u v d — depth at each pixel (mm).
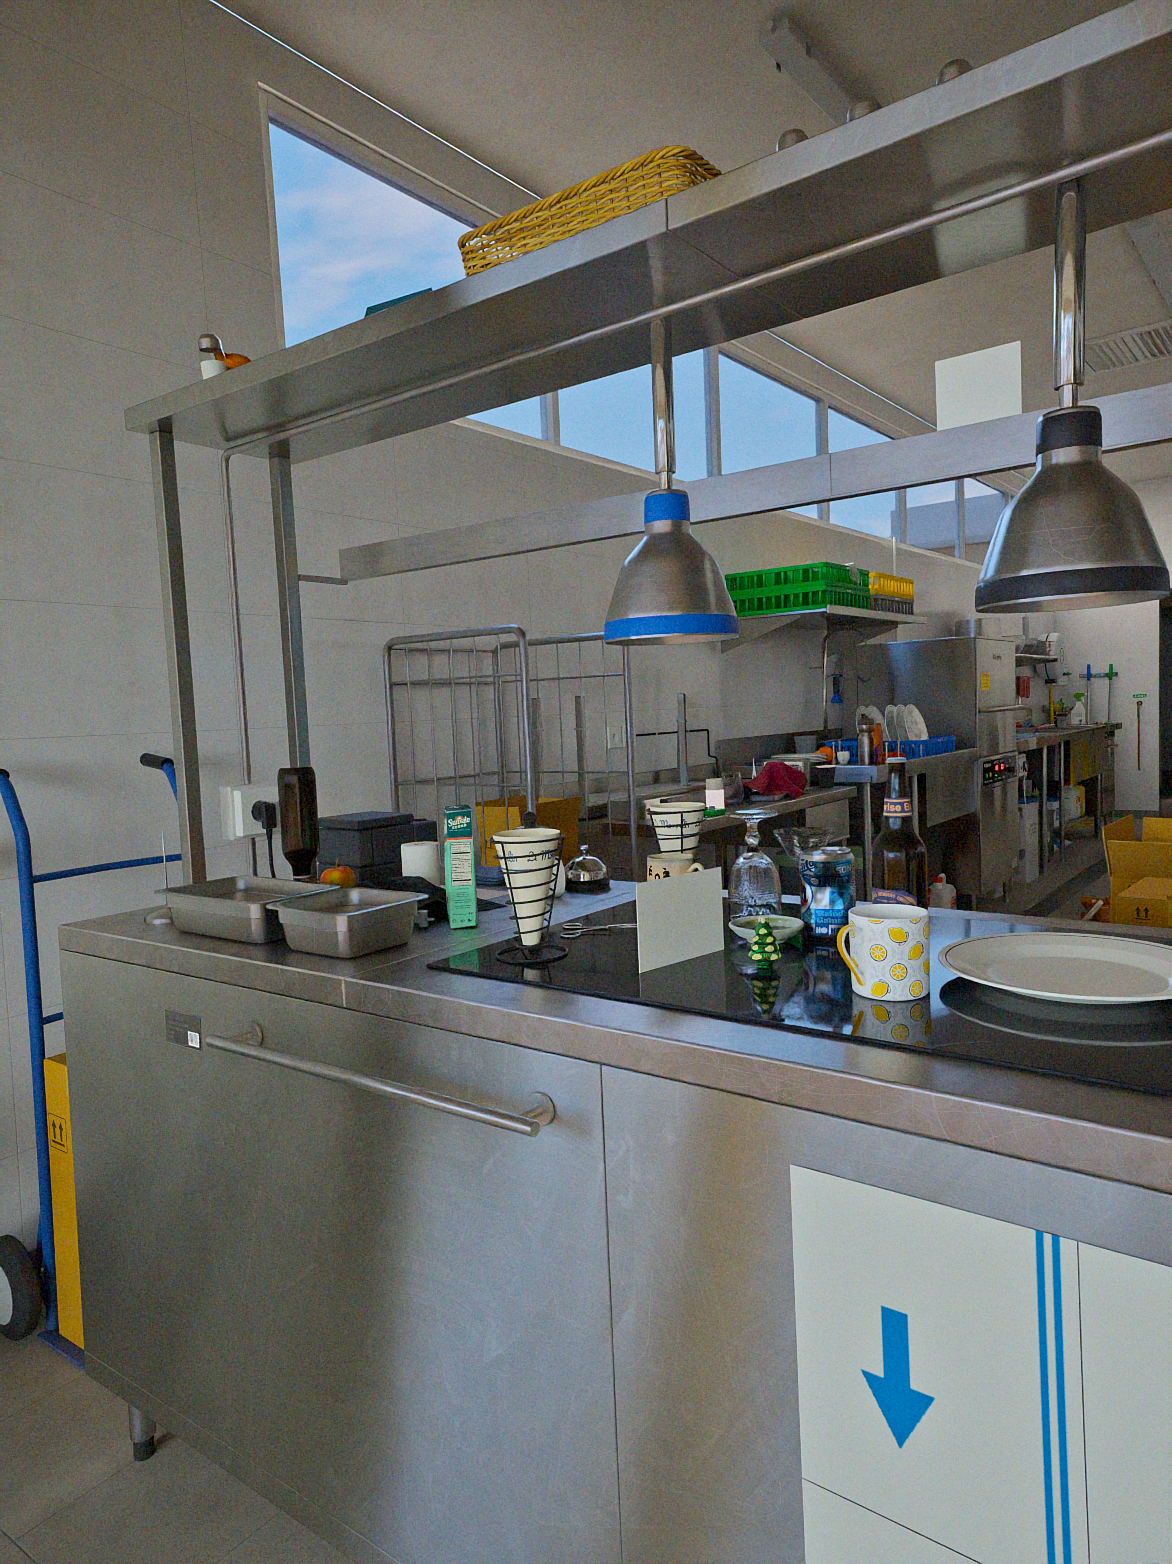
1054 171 1005
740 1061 920
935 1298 829
